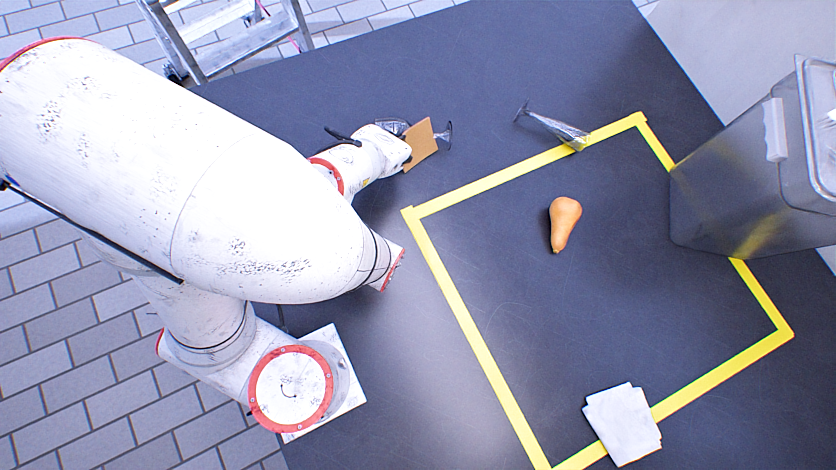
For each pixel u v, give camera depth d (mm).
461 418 809
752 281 964
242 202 244
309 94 981
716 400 874
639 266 944
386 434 786
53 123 243
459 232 921
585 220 964
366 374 814
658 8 1281
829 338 943
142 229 248
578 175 997
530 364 854
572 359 866
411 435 790
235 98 957
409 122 989
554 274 916
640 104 1079
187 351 544
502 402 826
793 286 972
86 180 245
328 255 277
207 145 249
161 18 1191
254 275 257
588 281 920
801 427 877
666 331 906
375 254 394
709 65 1213
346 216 294
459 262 901
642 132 1053
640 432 817
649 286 933
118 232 257
